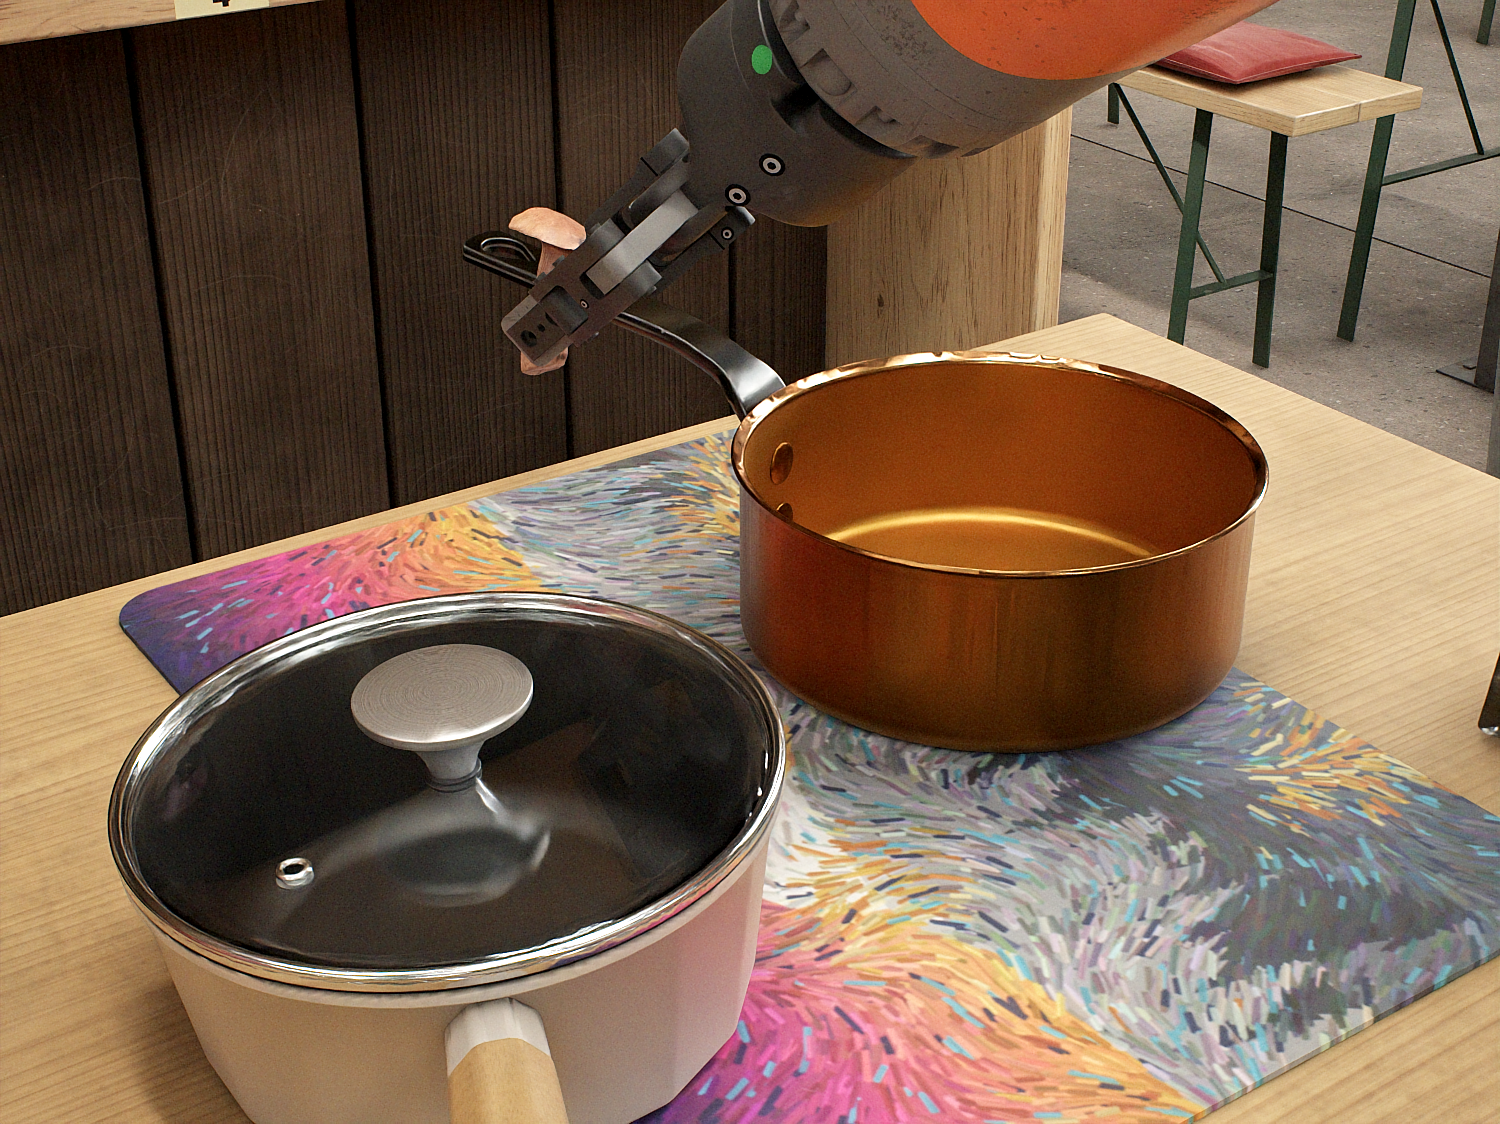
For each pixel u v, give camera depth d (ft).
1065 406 3.016
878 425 3.026
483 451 4.195
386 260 3.911
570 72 3.987
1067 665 2.495
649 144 4.151
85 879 2.352
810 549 2.539
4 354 3.556
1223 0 1.752
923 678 2.519
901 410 3.030
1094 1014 2.139
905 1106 2.019
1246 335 10.836
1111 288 11.442
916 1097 2.030
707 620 2.861
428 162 3.885
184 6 2.839
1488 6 16.086
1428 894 2.320
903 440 3.052
